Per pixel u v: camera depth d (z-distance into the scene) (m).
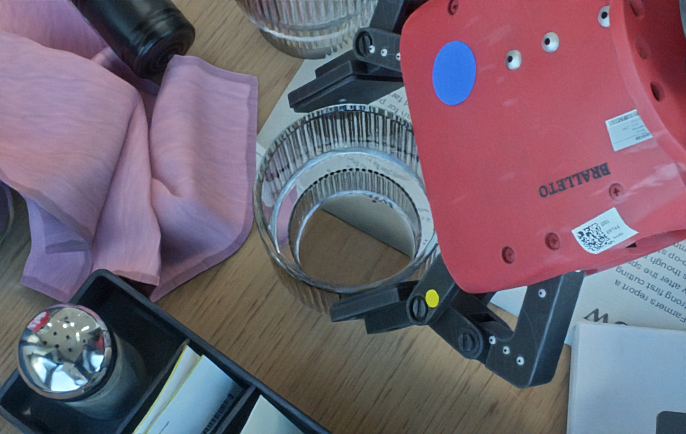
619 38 0.321
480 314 0.413
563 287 0.380
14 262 0.545
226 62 0.570
